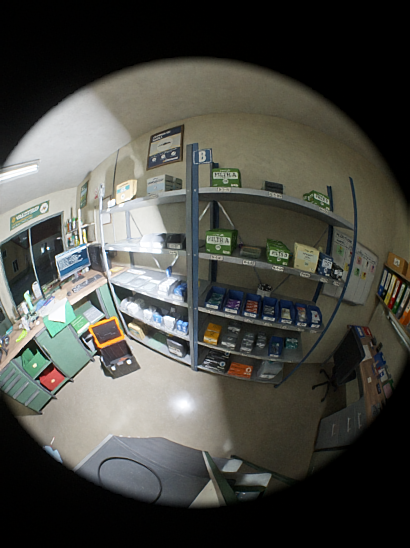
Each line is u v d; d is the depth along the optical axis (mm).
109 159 1073
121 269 1605
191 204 660
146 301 1598
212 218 1027
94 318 1330
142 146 876
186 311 1452
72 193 1585
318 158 334
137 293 1753
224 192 572
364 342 362
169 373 1320
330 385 623
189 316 999
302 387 862
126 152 961
